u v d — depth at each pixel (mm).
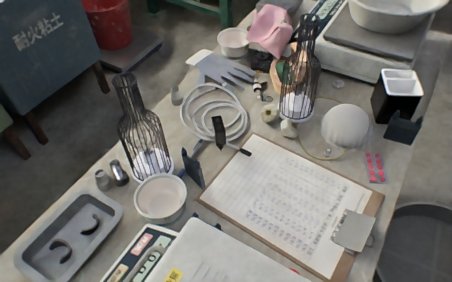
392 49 875
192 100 934
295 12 1213
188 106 925
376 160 794
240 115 900
